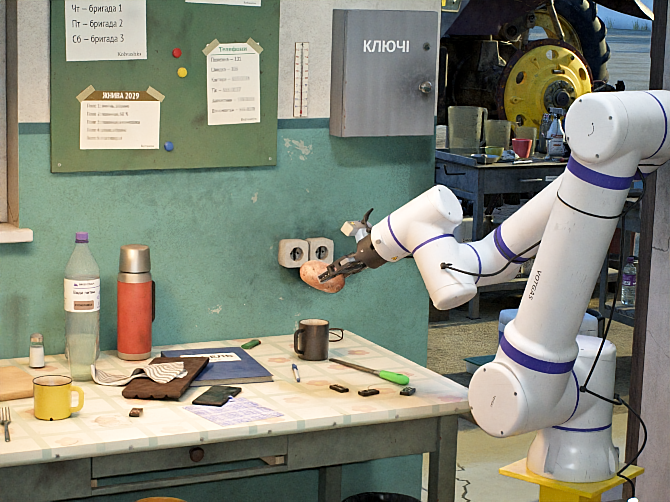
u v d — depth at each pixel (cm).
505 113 1098.0
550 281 294.8
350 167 414.0
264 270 407.7
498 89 1092.7
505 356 304.1
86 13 371.7
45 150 374.8
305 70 401.8
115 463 321.7
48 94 372.6
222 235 400.3
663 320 487.0
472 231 776.3
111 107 378.8
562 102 1093.4
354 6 406.1
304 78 402.1
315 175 409.6
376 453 351.2
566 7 1532.0
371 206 419.1
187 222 395.2
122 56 377.7
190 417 332.5
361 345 403.2
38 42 369.2
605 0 1165.0
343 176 413.5
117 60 377.5
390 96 405.2
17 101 370.1
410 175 423.0
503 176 774.3
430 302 769.4
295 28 399.4
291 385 361.3
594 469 317.0
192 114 389.0
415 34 405.3
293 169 406.3
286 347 398.5
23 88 369.5
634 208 670.4
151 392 344.1
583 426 316.8
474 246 329.0
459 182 790.8
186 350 385.5
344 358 388.8
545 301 296.5
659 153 289.7
